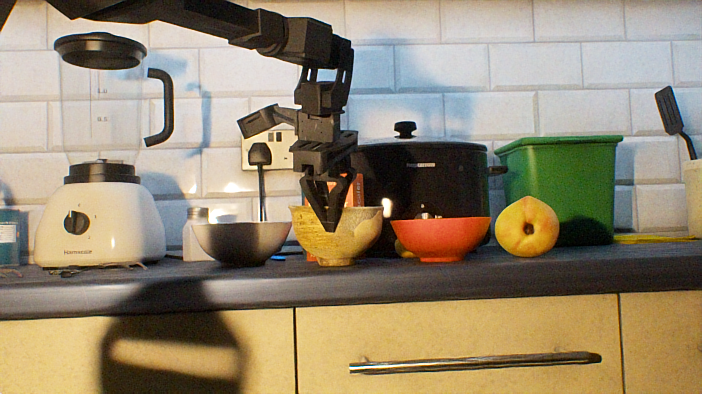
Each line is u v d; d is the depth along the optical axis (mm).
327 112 728
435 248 817
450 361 712
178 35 1352
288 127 1355
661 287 761
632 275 758
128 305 714
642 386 770
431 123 1378
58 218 978
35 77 1325
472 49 1396
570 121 1400
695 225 1290
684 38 1437
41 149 1319
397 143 1027
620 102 1412
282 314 745
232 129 1347
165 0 495
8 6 408
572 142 1185
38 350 723
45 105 1326
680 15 1436
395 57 1386
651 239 1214
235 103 1351
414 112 1377
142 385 729
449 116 1383
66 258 966
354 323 750
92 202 984
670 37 1433
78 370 725
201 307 721
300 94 732
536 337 765
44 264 975
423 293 739
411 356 753
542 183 1183
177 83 1345
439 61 1389
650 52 1425
